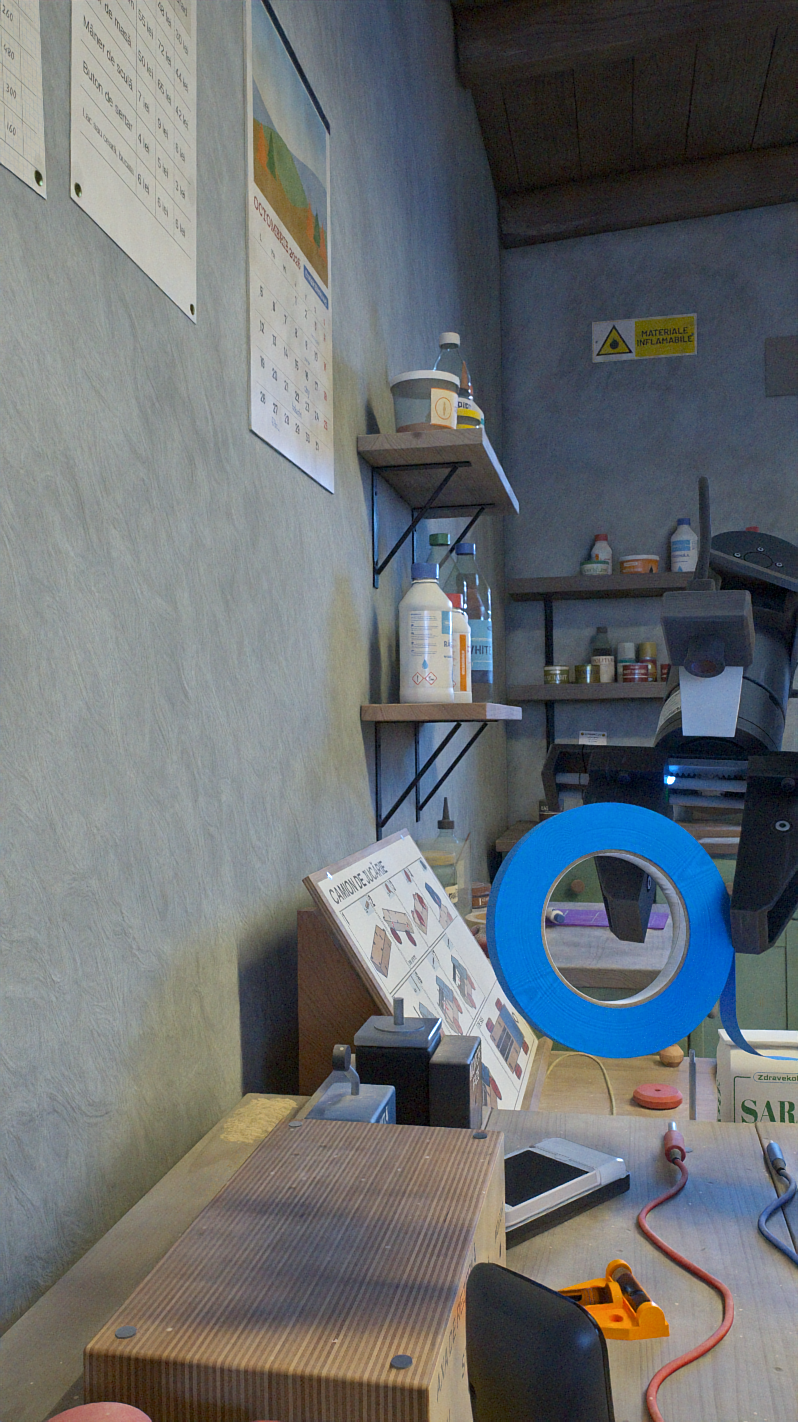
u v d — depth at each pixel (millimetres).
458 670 1548
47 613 667
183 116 886
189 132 898
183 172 884
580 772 520
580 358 3243
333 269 1352
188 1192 732
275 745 1100
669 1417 489
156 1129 810
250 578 1033
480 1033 1145
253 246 1046
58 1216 670
